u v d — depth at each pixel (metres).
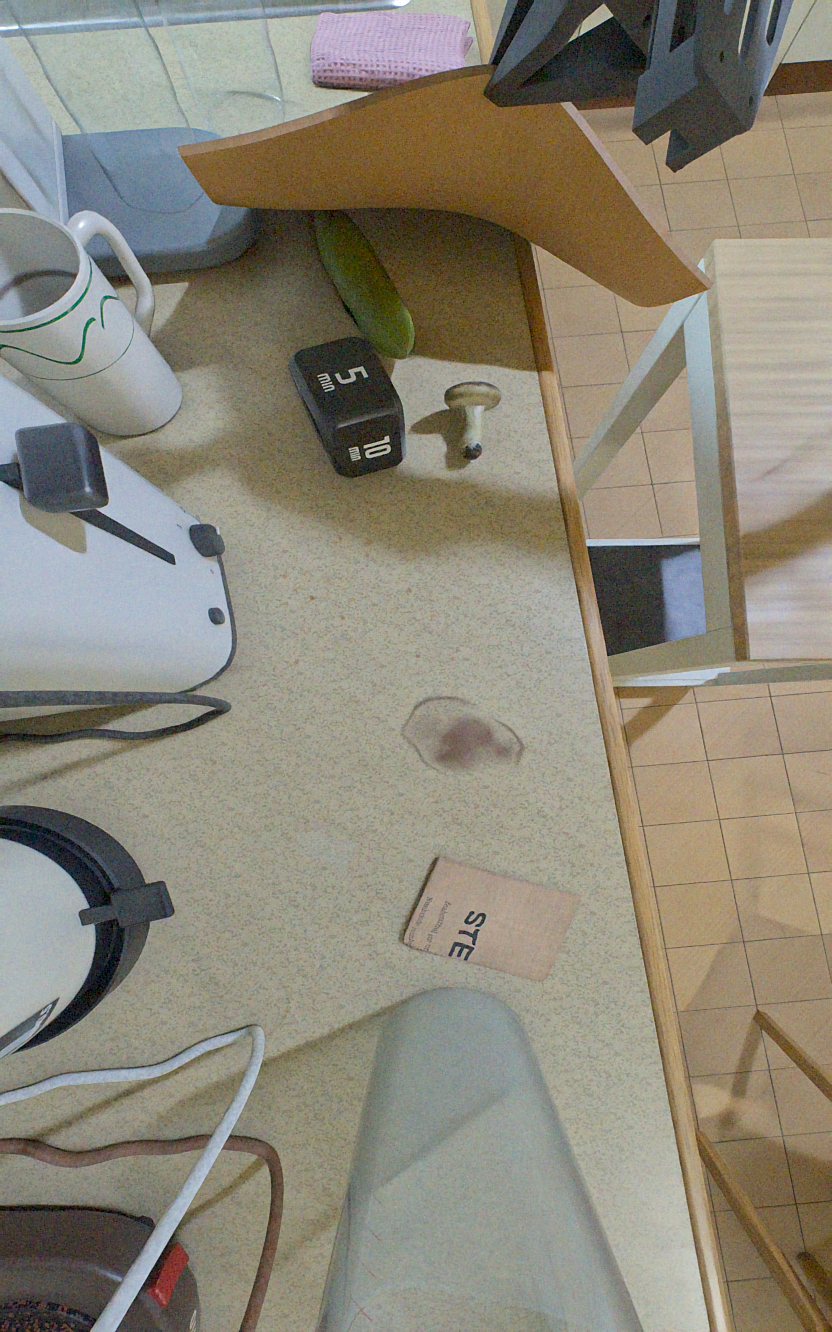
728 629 0.370
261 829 0.284
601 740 0.289
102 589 0.170
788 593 0.352
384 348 0.283
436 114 0.207
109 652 0.182
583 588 0.297
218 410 0.308
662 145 1.335
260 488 0.303
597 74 0.175
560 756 0.288
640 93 0.148
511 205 0.264
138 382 0.269
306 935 0.278
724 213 1.315
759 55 0.144
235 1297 0.260
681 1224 0.264
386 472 0.304
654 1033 0.273
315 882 0.281
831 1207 1.082
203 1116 0.269
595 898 0.280
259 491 0.303
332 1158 0.267
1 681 0.161
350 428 0.248
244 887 0.280
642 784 1.170
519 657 0.293
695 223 1.312
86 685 0.198
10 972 0.202
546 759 0.287
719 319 0.374
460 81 0.192
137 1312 0.231
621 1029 0.273
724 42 0.134
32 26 0.331
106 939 0.255
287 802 0.285
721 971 1.130
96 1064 0.271
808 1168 1.090
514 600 0.297
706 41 0.130
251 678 0.292
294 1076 0.271
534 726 0.289
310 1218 0.264
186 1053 0.267
